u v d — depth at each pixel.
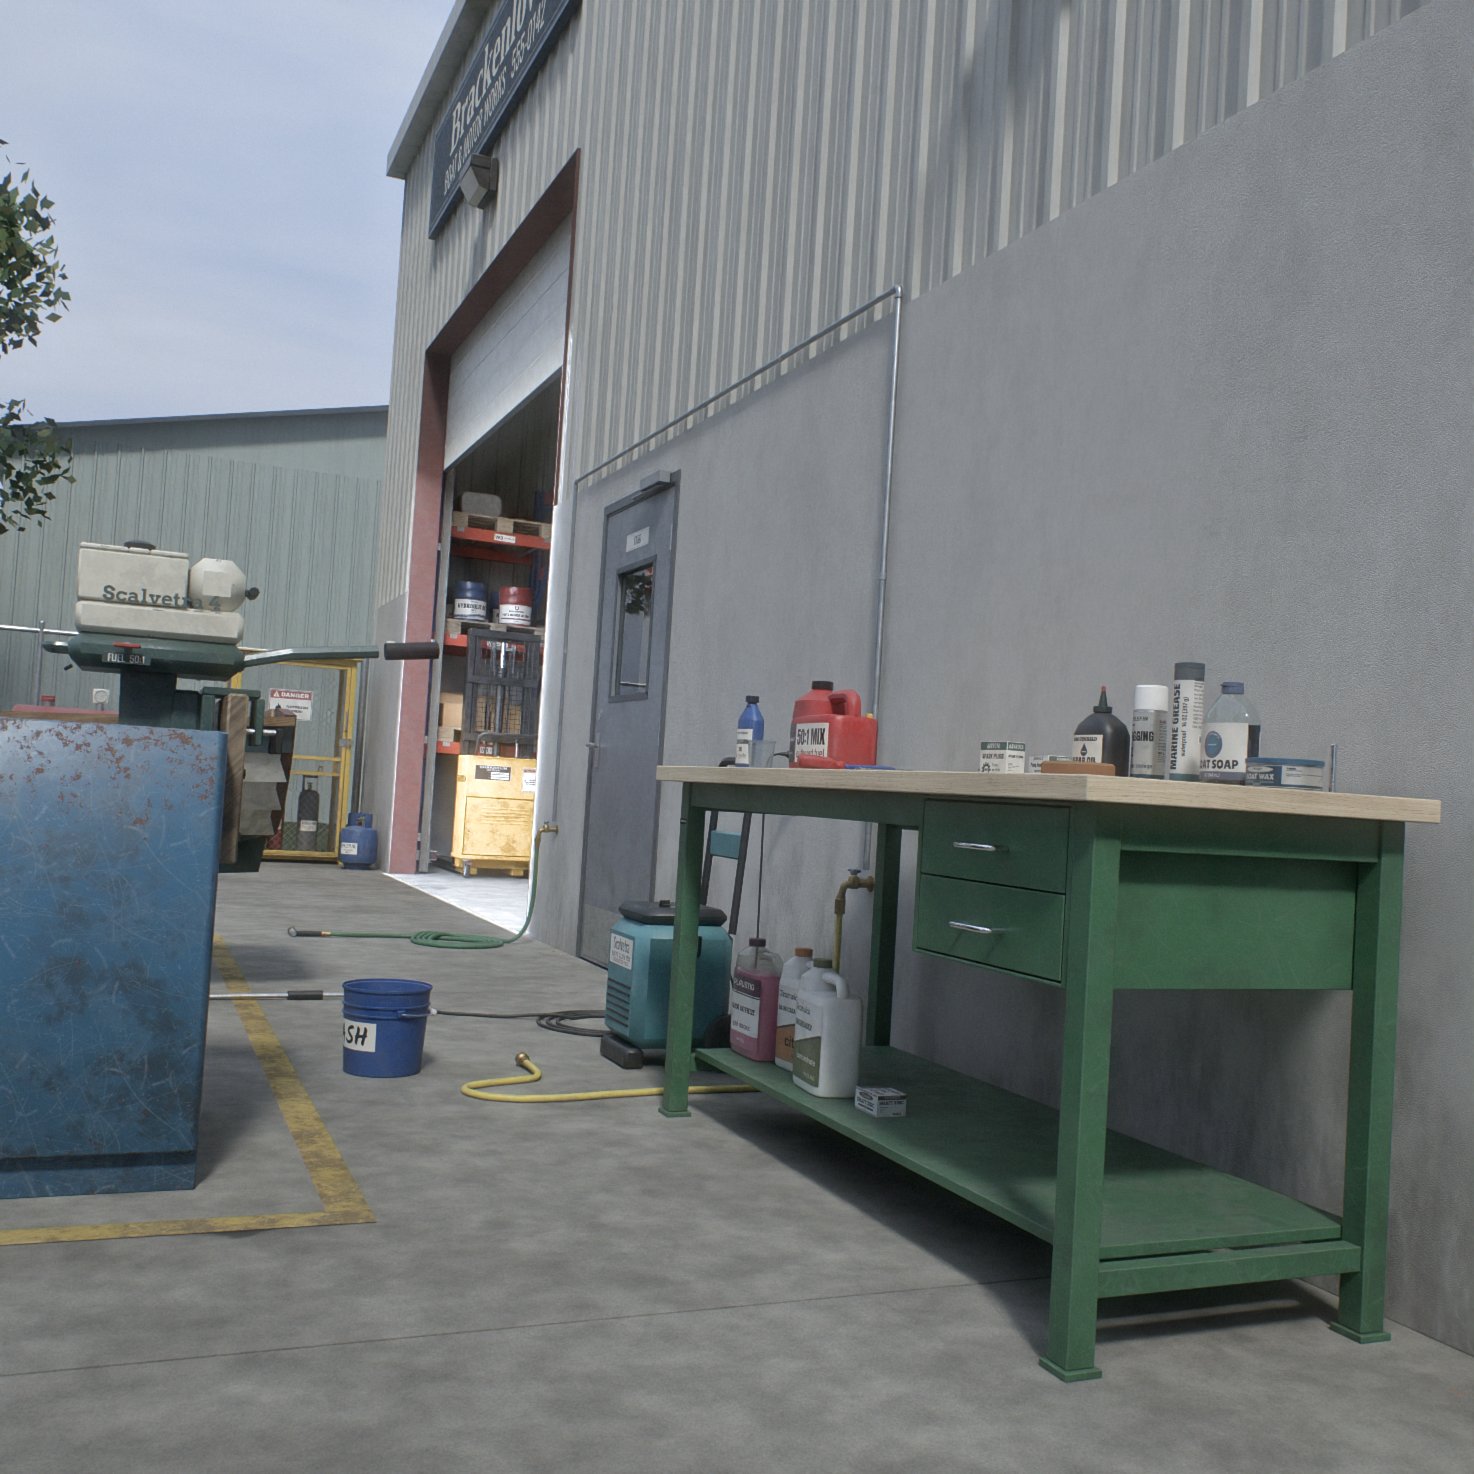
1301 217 2.794
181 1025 2.706
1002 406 3.726
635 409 6.536
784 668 4.852
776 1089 3.180
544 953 6.832
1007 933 2.302
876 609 4.280
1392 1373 2.182
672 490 6.003
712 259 5.803
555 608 7.540
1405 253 2.554
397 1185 2.855
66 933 2.630
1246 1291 2.523
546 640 7.660
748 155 5.509
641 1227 2.679
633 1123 3.500
